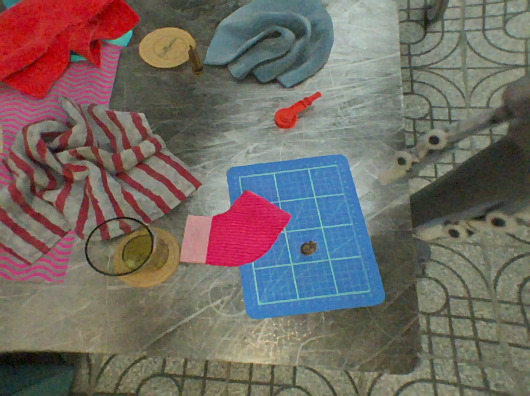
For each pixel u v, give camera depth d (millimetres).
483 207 230
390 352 430
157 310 455
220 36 590
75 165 481
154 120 548
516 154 423
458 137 221
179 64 572
